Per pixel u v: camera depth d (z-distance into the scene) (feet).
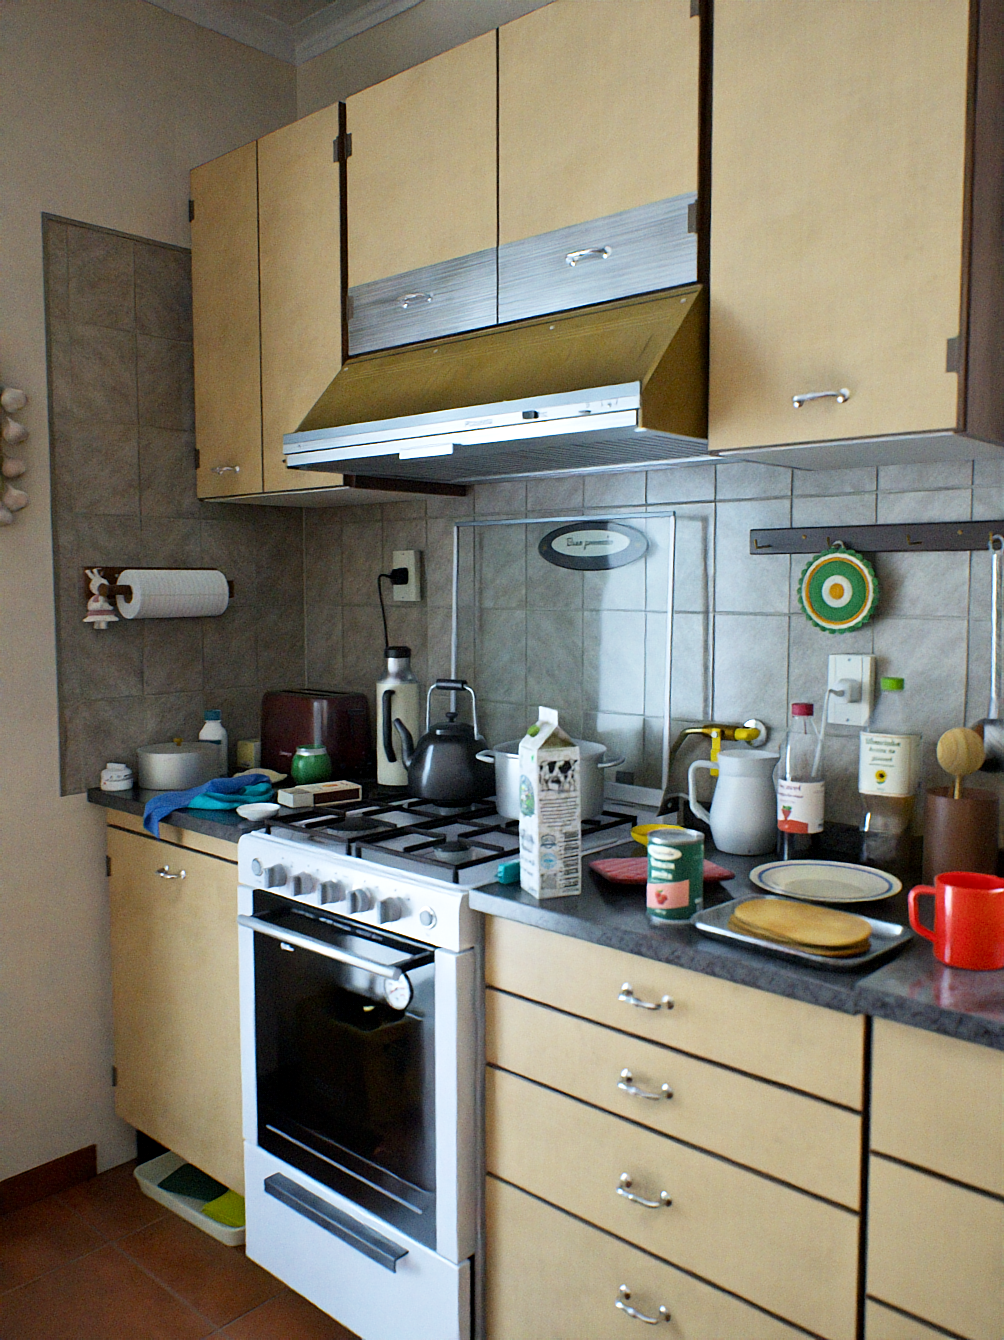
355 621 8.667
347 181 6.765
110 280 7.691
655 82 5.231
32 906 7.506
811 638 6.047
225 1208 7.451
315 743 7.891
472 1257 6.524
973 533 5.359
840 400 4.692
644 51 5.262
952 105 4.319
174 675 8.225
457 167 6.133
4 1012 7.400
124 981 7.720
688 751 6.633
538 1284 5.173
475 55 5.994
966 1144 3.763
